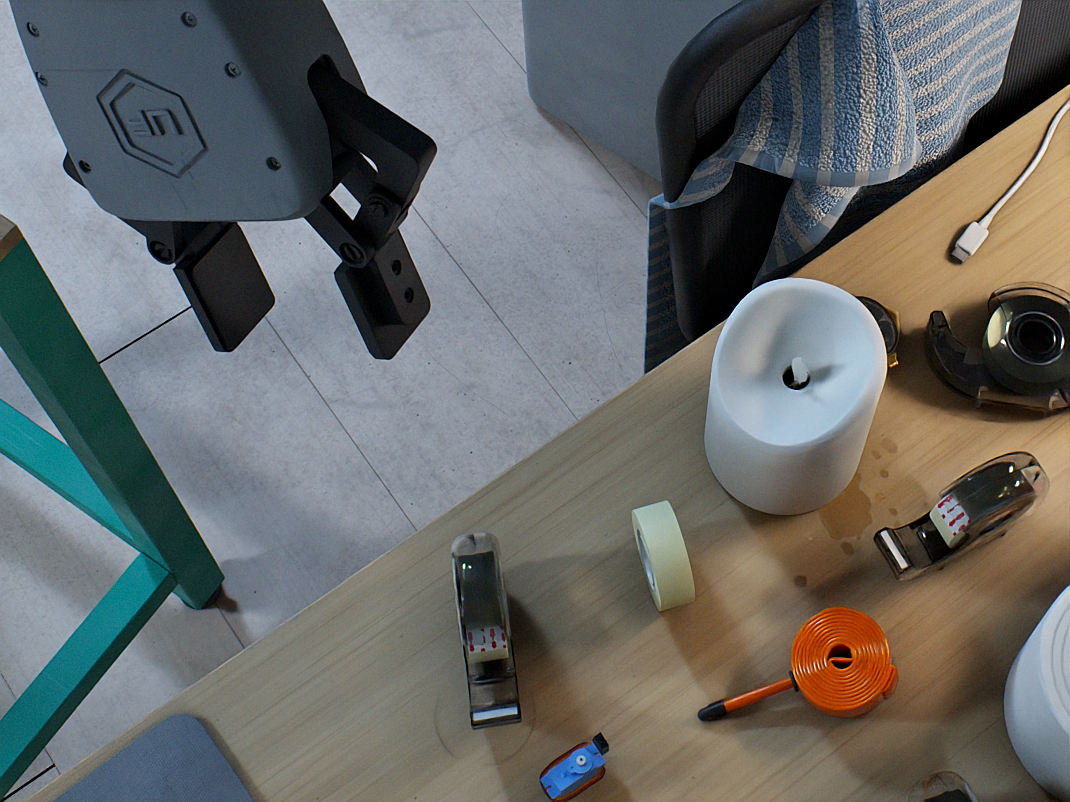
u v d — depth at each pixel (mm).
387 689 1027
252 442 1856
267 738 1013
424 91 2056
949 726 1027
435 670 1033
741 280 1278
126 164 647
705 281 1237
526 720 1022
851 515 1083
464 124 2037
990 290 1155
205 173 633
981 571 1070
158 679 1742
